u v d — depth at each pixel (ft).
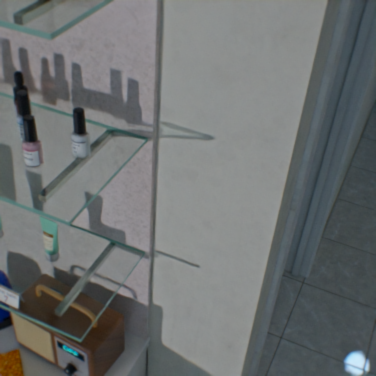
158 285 3.693
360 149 11.069
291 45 2.353
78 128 2.626
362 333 7.682
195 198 3.096
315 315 7.869
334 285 8.316
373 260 8.758
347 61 6.199
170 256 3.471
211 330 3.739
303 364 7.252
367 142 11.273
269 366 7.199
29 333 3.763
